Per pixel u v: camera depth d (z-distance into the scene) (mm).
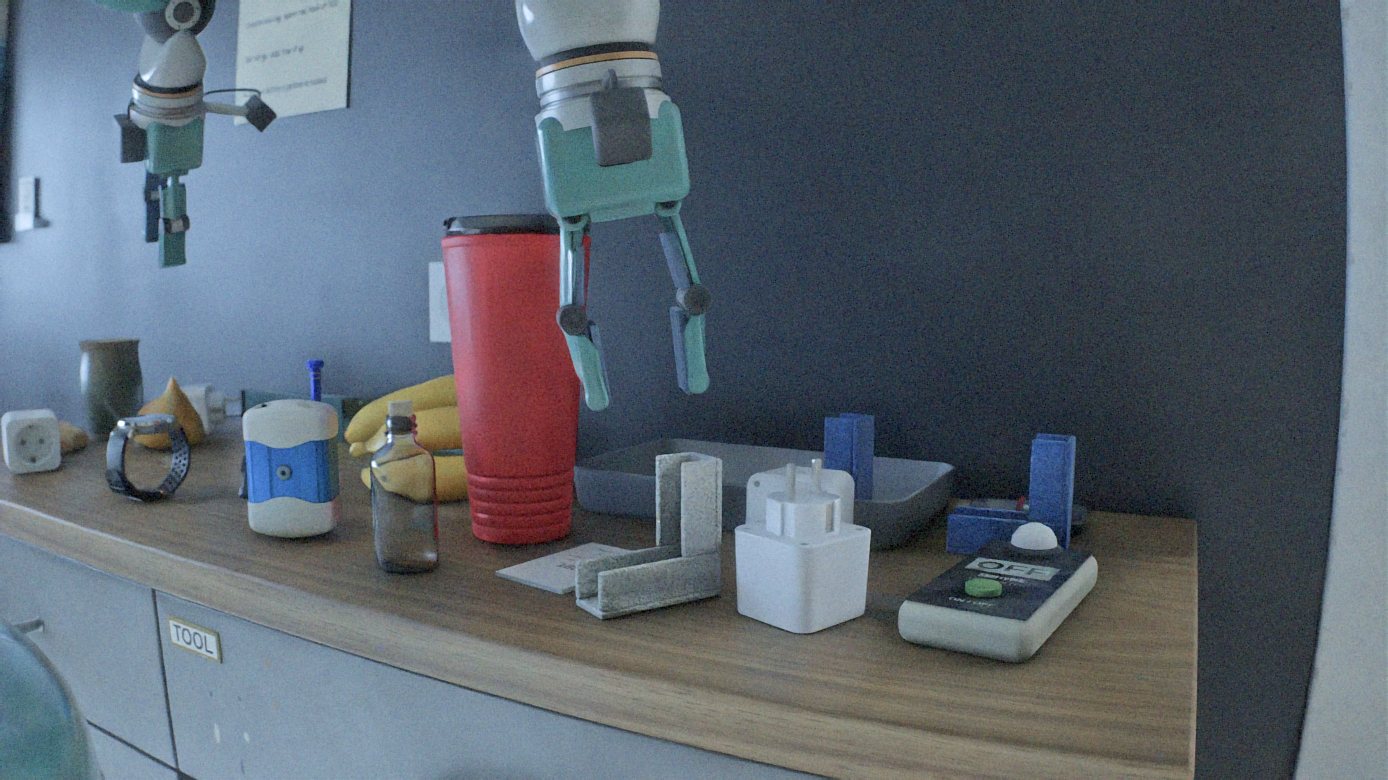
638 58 508
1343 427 625
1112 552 609
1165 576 553
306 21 1090
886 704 395
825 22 800
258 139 1149
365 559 603
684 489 521
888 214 791
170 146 787
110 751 720
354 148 1069
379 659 511
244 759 621
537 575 567
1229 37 651
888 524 616
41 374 1476
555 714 483
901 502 615
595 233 926
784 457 805
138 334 1313
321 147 1095
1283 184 645
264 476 628
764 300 851
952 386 780
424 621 495
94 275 1364
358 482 837
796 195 828
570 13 456
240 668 609
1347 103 605
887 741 378
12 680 273
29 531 706
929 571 581
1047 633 447
